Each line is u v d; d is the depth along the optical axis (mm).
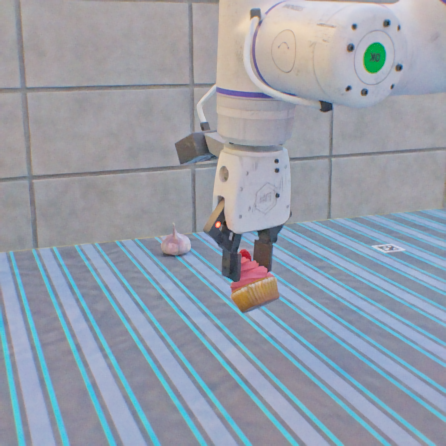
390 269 1296
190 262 1349
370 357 920
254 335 995
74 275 1274
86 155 1622
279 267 1313
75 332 1011
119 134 1641
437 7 709
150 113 1659
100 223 1671
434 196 2044
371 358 917
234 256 880
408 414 774
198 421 762
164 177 1708
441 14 710
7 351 947
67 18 1539
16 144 1556
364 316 1064
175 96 1673
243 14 770
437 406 791
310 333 1001
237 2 771
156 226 1728
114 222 1684
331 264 1329
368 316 1064
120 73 1610
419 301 1127
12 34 1502
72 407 795
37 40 1525
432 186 2033
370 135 1911
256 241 926
